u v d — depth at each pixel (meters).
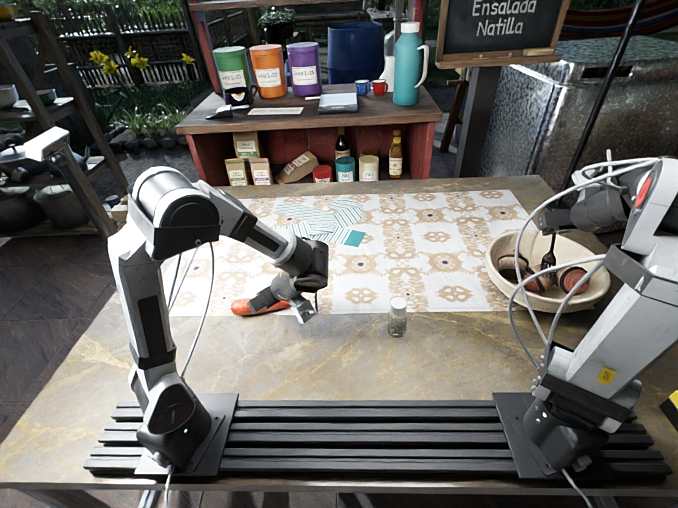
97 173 2.152
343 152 1.763
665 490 0.498
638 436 0.524
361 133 1.834
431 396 0.621
